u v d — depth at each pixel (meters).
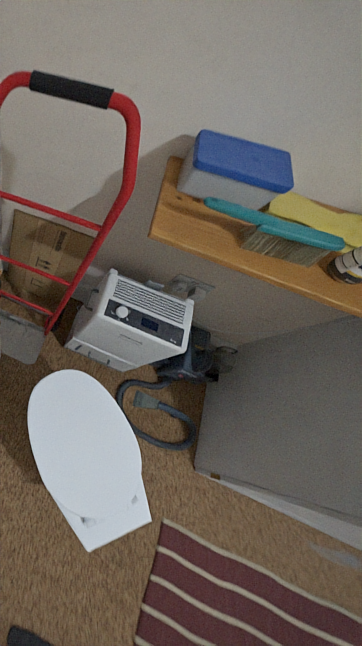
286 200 0.525
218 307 0.996
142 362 1.003
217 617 0.889
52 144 0.730
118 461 0.739
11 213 1.082
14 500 1.059
